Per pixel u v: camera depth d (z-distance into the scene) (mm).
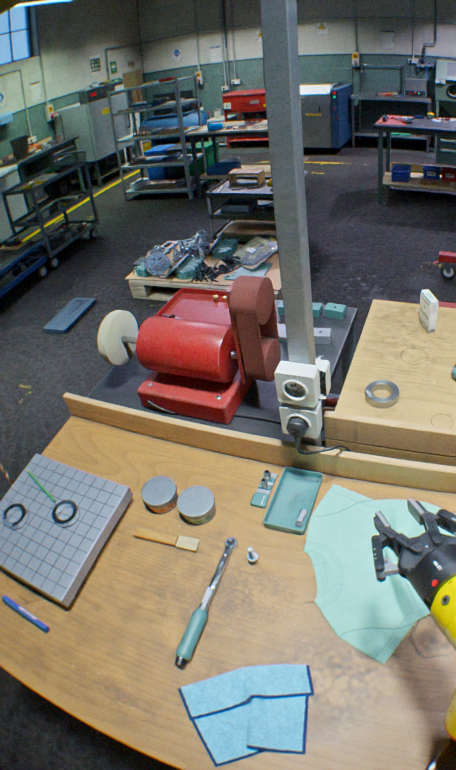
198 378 1129
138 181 5408
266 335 1120
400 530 874
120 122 6097
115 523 858
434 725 557
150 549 839
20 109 4893
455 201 4858
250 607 749
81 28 5456
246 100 6745
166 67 7219
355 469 966
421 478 936
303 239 727
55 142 5388
